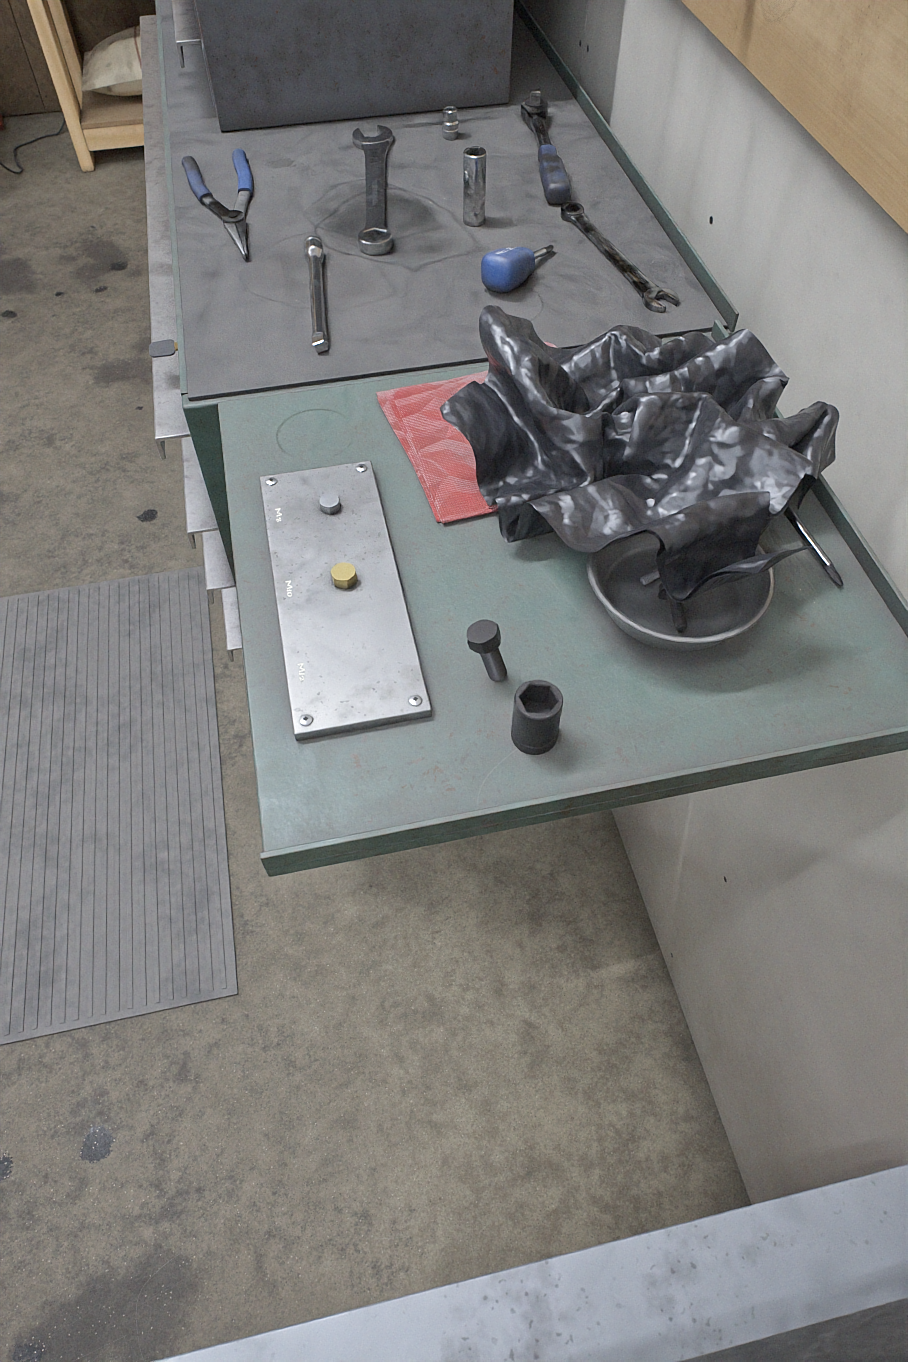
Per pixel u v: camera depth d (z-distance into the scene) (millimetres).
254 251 823
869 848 763
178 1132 1260
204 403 703
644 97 935
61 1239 1186
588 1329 402
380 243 810
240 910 1448
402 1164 1236
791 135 695
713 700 533
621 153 911
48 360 2298
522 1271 414
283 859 466
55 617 1797
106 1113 1275
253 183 897
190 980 1380
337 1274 1163
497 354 603
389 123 972
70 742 1627
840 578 582
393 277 798
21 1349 1119
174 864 1491
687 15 819
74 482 2033
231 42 896
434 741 517
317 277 774
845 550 604
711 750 513
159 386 811
